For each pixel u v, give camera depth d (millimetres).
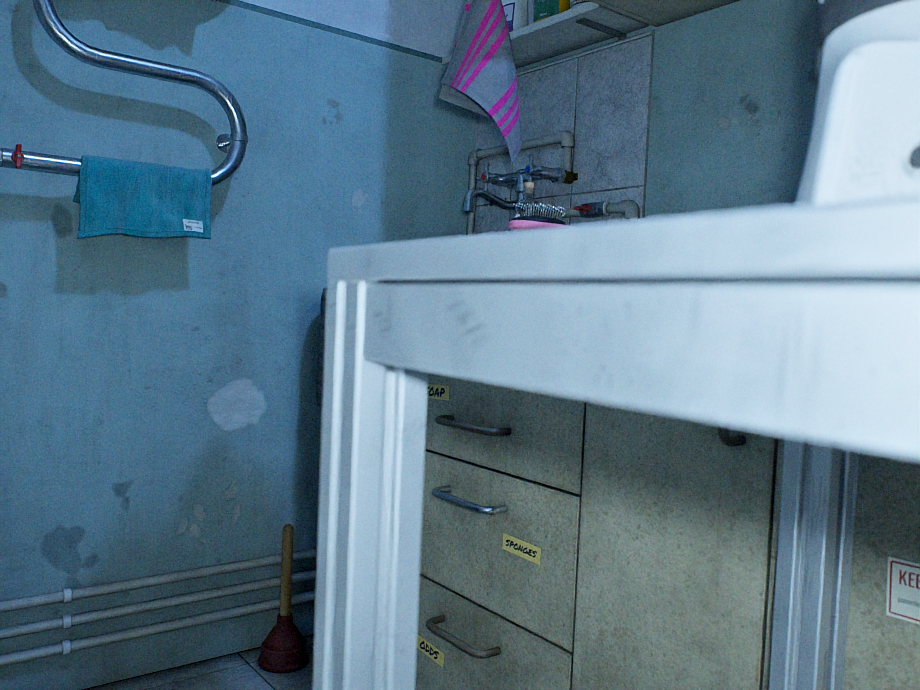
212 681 1597
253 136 1682
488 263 284
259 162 1693
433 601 1198
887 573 671
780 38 1376
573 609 966
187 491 1644
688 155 1527
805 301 181
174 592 1641
